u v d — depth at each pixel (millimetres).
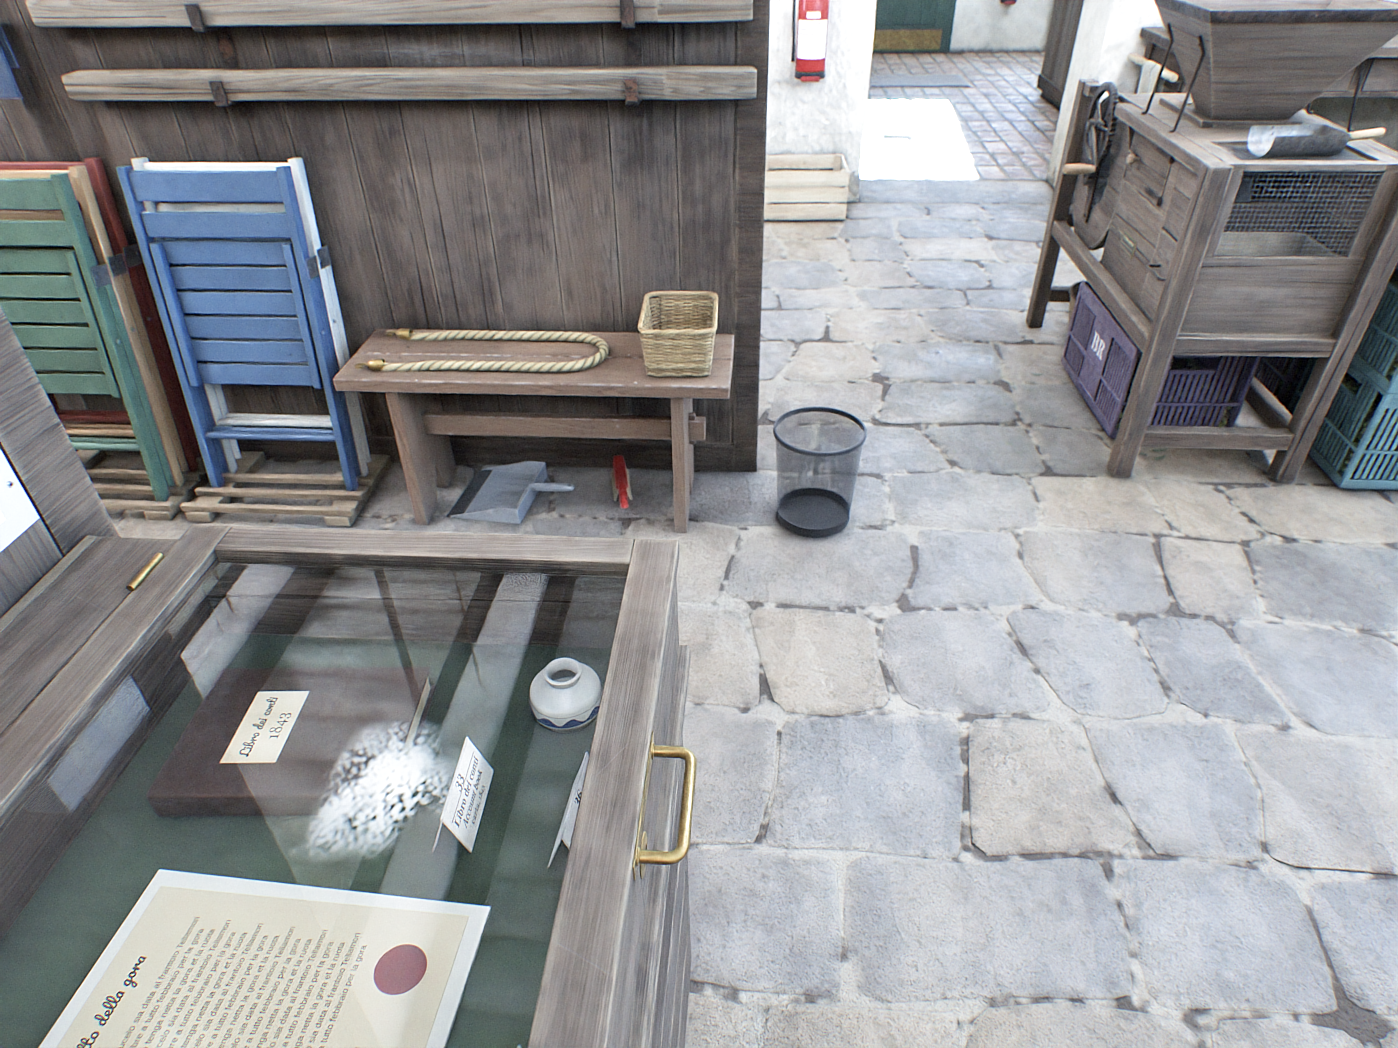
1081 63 4504
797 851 1602
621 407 2519
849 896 1527
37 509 836
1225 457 2637
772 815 1660
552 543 862
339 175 2183
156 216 2164
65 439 865
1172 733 1800
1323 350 2291
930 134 5947
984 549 2300
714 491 2537
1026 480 2562
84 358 2300
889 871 1562
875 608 2127
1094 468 2601
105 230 2213
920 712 1862
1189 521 2383
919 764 1748
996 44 8540
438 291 2348
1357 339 2260
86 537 889
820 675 1947
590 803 619
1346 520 2373
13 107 2143
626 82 1921
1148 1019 1355
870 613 2113
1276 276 2217
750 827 1638
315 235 2232
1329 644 1999
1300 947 1441
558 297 2333
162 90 2014
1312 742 1775
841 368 3152
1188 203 2257
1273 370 2824
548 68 1964
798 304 3632
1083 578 2199
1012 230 4329
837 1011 1372
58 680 723
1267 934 1459
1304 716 1831
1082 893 1522
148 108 2121
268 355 2332
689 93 1937
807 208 4437
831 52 4322
